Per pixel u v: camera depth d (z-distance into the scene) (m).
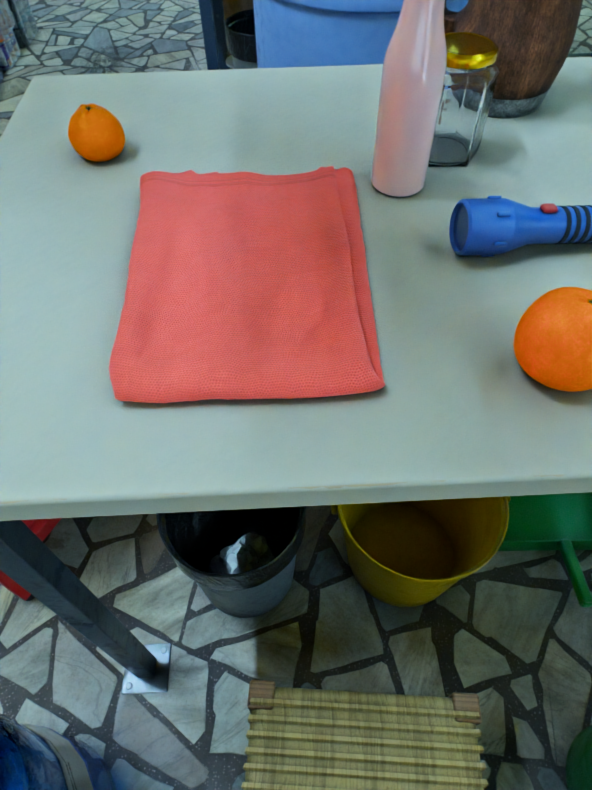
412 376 0.418
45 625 1.041
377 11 0.949
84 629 0.719
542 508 1.166
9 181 0.587
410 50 0.456
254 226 0.516
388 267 0.495
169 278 0.470
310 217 0.524
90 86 0.720
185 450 0.381
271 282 0.468
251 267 0.479
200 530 1.050
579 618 1.035
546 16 0.565
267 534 1.139
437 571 1.088
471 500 1.021
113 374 0.395
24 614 1.053
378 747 0.667
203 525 1.054
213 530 1.098
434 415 0.396
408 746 0.664
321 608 1.052
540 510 1.164
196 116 0.668
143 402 0.407
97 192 0.573
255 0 1.086
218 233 0.500
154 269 0.469
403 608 1.050
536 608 1.047
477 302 0.466
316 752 0.661
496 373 0.419
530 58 0.591
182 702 0.959
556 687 0.965
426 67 0.462
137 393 0.394
